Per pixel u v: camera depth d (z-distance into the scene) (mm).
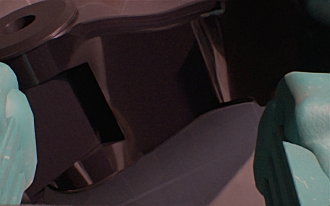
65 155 127
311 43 113
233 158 179
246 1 112
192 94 126
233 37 118
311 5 108
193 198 185
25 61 116
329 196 81
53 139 124
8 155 90
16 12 133
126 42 118
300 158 89
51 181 126
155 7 122
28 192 123
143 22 117
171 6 120
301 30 112
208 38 120
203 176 181
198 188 183
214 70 124
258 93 125
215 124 172
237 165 181
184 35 119
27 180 104
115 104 125
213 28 118
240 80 124
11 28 128
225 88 126
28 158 102
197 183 182
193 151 176
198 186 182
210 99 128
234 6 114
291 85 99
